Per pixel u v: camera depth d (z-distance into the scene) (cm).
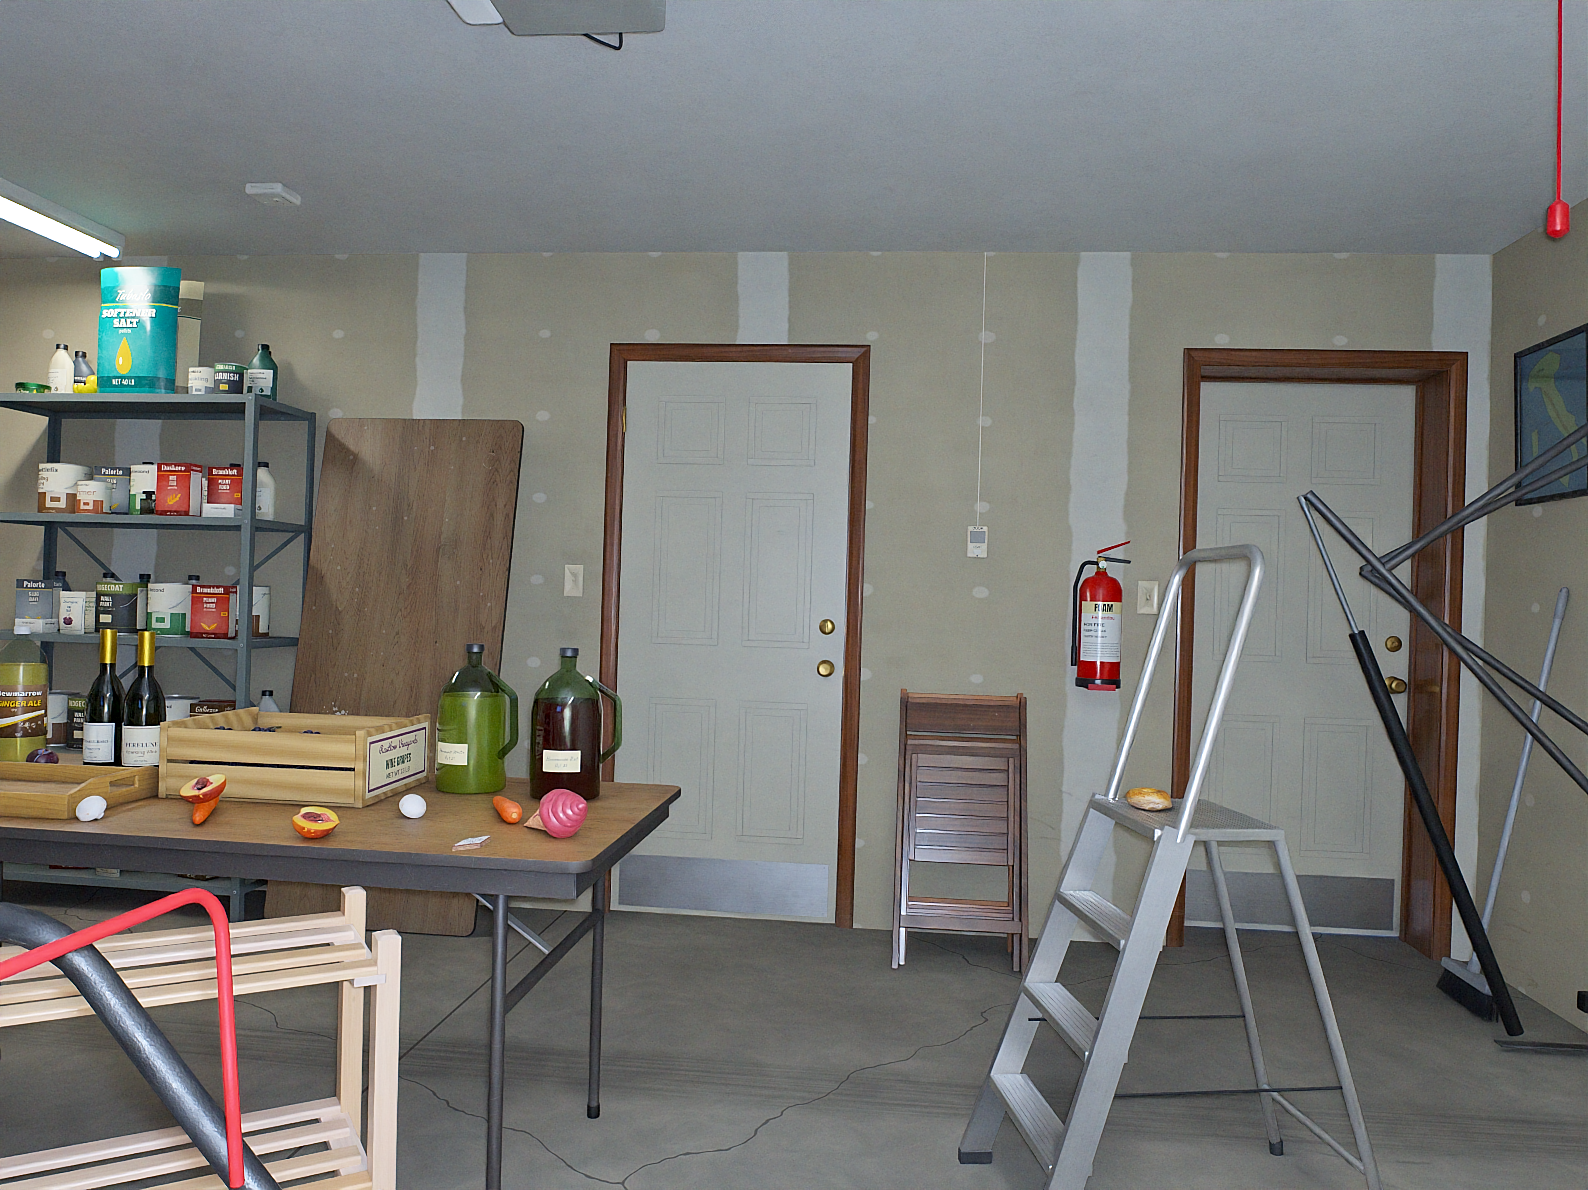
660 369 402.7
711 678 400.0
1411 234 357.4
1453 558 373.3
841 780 394.8
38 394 384.2
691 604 400.7
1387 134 283.9
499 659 385.1
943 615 391.7
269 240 400.9
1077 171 316.3
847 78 264.4
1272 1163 231.2
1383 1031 307.3
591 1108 243.0
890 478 393.9
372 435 405.7
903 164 315.6
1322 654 400.0
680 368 402.0
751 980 335.9
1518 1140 243.2
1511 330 360.8
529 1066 269.1
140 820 194.1
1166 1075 274.7
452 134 303.4
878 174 323.6
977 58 252.6
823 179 328.8
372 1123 146.4
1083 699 386.6
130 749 240.2
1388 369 378.0
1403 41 237.4
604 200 351.7
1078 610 377.6
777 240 386.1
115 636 247.7
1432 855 375.7
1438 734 374.5
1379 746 397.8
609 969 341.7
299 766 218.7
